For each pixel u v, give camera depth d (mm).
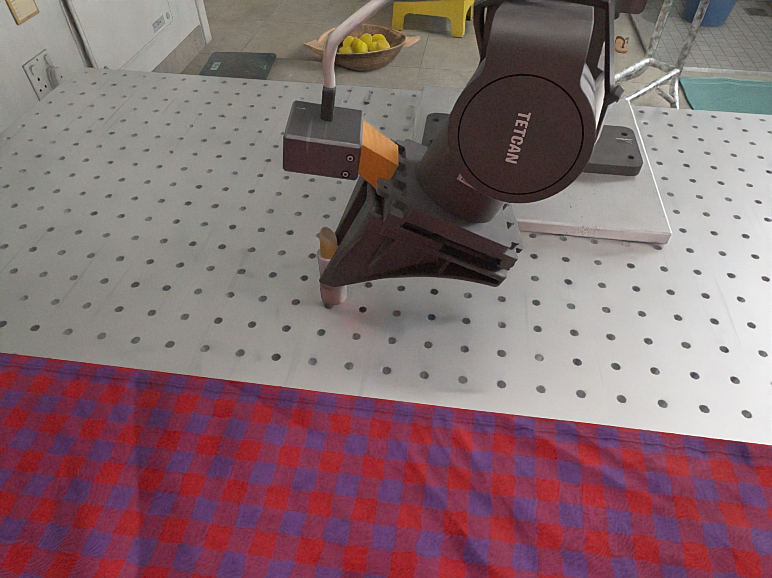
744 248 439
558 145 210
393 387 348
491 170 224
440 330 380
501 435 324
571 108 201
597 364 360
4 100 1519
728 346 371
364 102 605
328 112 299
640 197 465
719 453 316
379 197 325
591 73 232
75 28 1759
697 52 2562
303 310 393
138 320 386
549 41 191
